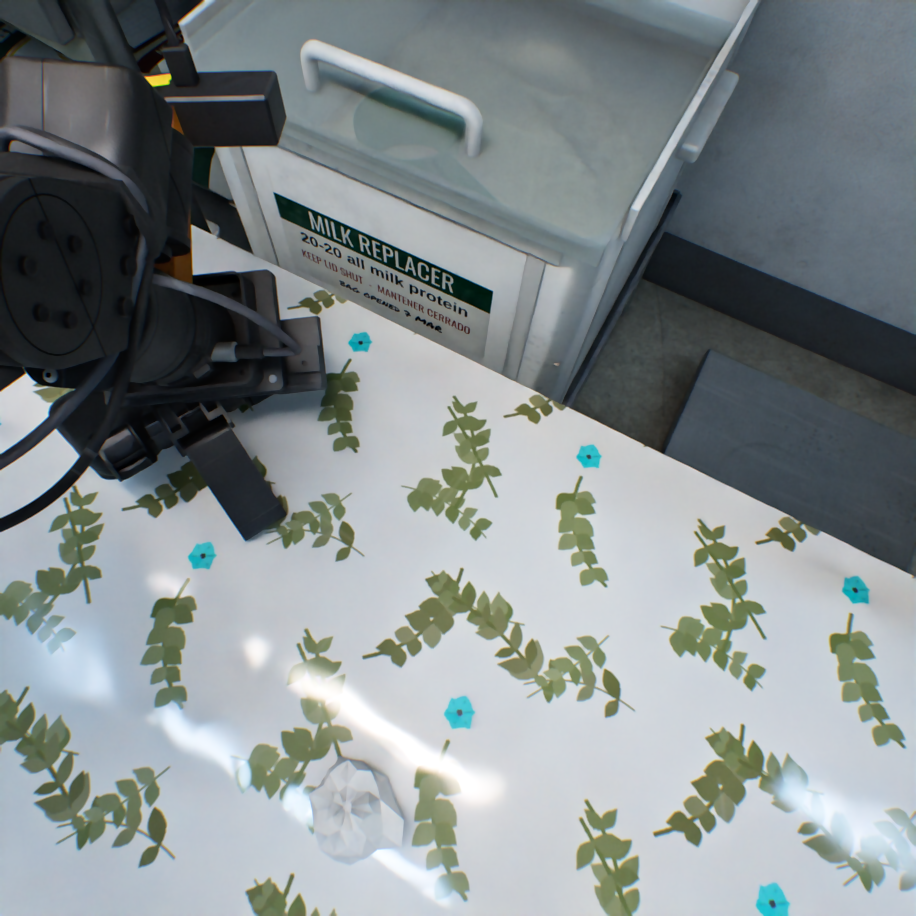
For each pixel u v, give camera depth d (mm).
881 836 348
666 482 436
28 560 402
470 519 421
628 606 399
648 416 1282
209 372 323
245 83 315
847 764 363
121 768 353
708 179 1156
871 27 859
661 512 426
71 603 391
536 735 366
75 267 199
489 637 389
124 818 343
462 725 367
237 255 512
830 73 925
